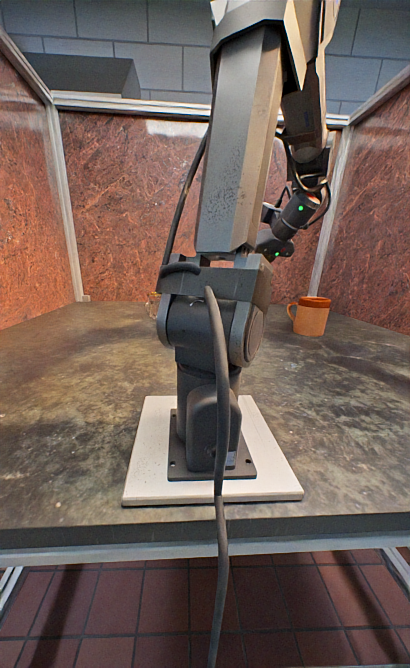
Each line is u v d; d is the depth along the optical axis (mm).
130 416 294
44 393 339
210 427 185
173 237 212
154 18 1304
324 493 202
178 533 183
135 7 1287
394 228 734
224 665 631
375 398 352
